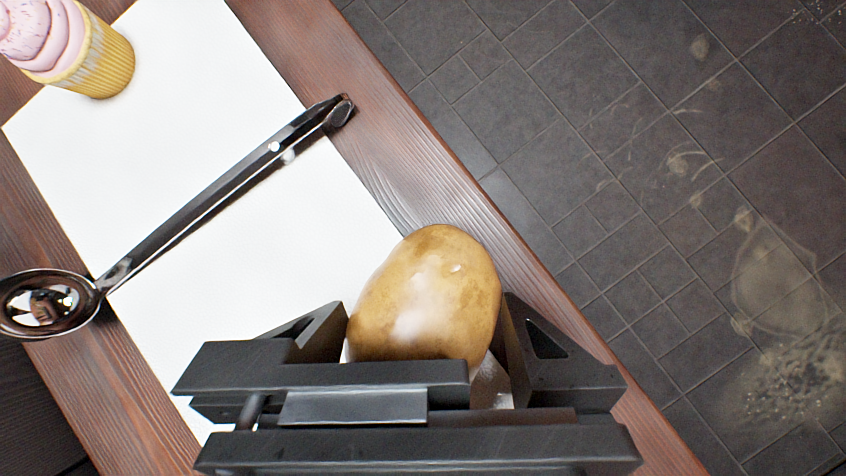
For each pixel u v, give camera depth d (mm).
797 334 949
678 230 993
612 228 1015
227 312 200
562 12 1051
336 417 73
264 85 202
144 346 206
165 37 211
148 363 205
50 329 191
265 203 200
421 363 80
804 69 968
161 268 206
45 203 223
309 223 196
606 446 62
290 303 196
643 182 1008
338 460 64
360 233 193
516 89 1059
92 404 214
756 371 958
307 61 205
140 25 213
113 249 210
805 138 962
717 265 978
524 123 1053
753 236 970
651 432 177
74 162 216
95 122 215
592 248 1022
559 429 65
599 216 1020
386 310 127
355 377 79
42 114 220
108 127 214
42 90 220
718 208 983
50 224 222
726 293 973
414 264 132
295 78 206
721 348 970
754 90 981
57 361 218
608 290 1010
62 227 221
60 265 220
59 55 177
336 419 73
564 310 184
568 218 1029
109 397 213
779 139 970
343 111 195
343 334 136
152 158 209
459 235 146
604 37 1036
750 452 953
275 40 208
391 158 197
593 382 95
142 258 200
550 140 1043
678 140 1001
